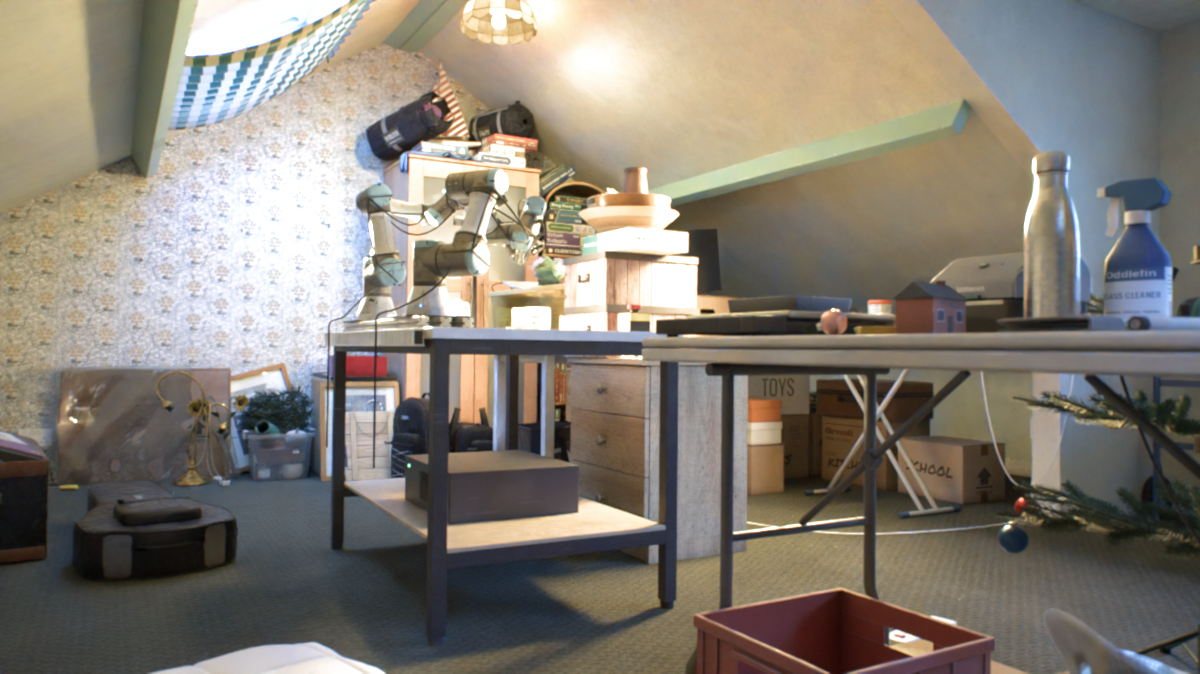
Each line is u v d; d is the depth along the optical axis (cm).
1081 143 361.3
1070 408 191.5
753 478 425.4
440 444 205.8
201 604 236.2
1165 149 388.6
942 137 347.7
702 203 526.0
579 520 242.1
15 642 204.6
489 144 513.2
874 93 366.0
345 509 376.6
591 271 315.2
